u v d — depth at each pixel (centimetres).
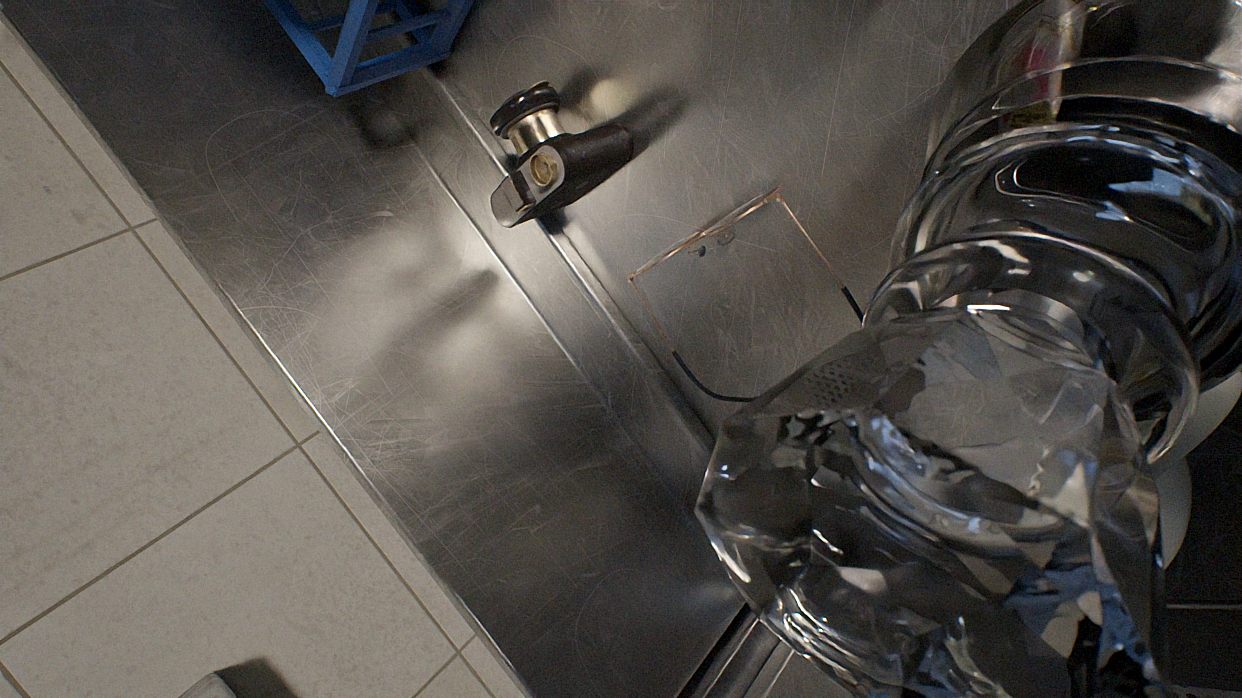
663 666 56.2
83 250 48.9
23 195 48.2
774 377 46.3
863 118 33.6
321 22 45.3
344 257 53.1
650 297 50.1
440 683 52.0
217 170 50.3
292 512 50.5
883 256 36.7
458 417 53.9
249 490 49.6
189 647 45.1
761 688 56.3
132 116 48.5
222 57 53.1
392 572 52.7
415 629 52.3
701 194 42.3
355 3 38.2
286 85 55.0
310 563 50.1
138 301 49.7
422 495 50.6
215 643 45.9
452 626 53.7
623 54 40.7
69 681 41.8
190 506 47.5
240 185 50.8
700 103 39.0
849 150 34.9
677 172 42.6
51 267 47.7
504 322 58.4
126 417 47.2
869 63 32.1
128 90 48.9
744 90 36.9
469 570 50.7
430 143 57.8
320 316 50.9
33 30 47.1
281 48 55.8
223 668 45.7
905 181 33.9
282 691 46.9
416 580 53.4
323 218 53.2
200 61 52.1
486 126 52.0
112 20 49.8
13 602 41.6
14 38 50.9
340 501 52.5
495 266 59.7
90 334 47.6
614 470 59.5
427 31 49.1
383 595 51.9
